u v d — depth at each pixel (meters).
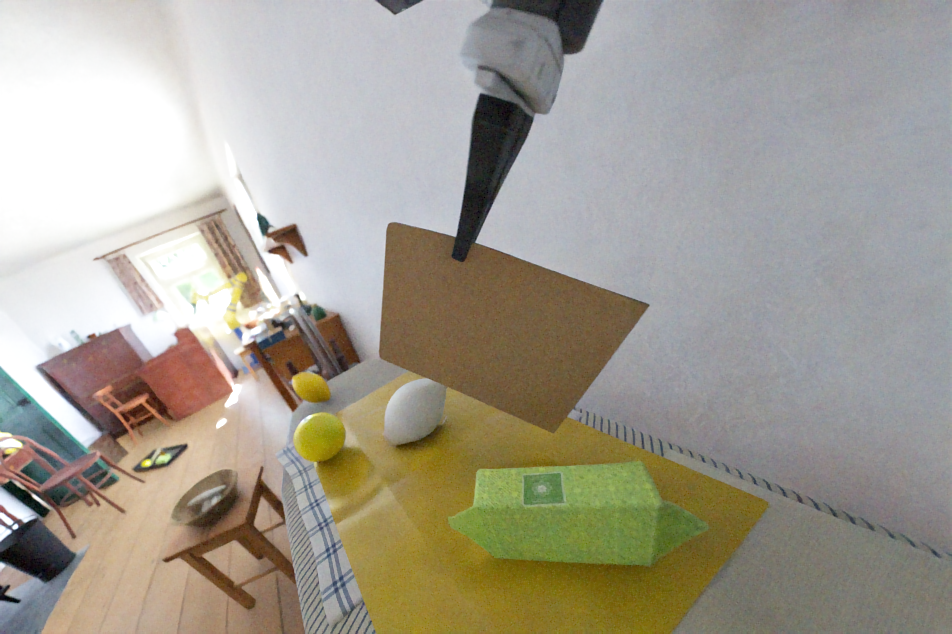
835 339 0.203
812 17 0.145
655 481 0.243
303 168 0.957
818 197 0.178
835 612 0.148
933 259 0.153
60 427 2.483
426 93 0.398
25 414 2.371
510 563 0.230
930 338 0.166
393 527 0.293
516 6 0.136
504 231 0.413
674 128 0.219
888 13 0.127
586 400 0.447
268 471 2.049
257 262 4.696
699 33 0.182
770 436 0.268
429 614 0.219
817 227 0.185
